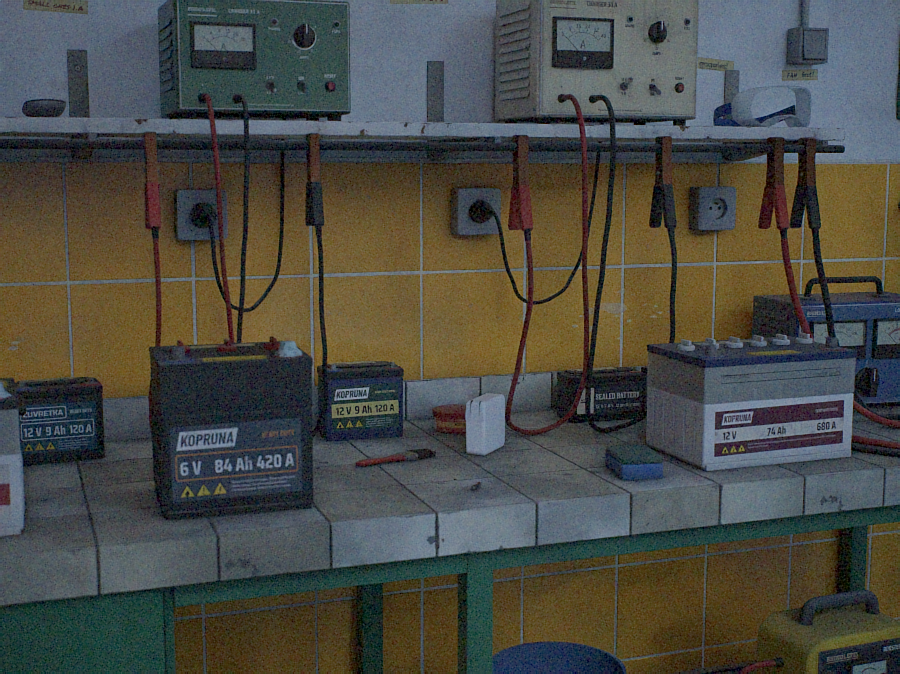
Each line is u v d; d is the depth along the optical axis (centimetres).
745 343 202.4
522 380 232.6
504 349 232.7
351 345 222.4
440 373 228.9
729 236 246.3
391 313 224.2
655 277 241.8
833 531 264.6
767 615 261.5
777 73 246.1
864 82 253.3
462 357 230.0
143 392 210.9
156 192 176.3
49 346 204.6
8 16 196.6
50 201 201.7
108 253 205.9
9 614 149.5
